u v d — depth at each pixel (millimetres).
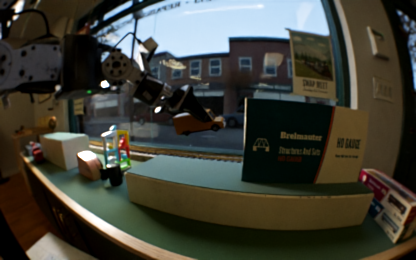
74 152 620
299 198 270
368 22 344
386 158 466
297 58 659
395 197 149
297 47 644
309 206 264
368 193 211
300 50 642
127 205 395
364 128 249
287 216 283
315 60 626
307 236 255
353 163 273
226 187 330
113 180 491
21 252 89
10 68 55
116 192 459
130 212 364
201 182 356
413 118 321
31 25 891
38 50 81
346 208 233
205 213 341
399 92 358
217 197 324
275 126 317
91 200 385
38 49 80
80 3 791
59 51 118
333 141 283
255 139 333
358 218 222
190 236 298
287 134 313
